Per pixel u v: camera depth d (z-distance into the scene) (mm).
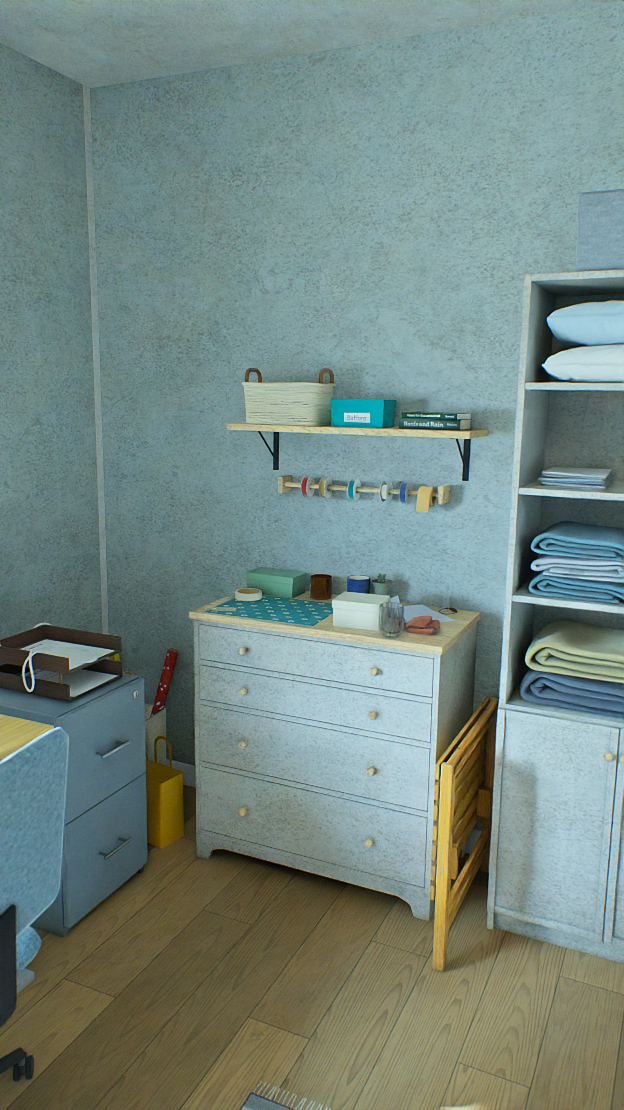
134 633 3558
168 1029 2207
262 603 2966
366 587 2954
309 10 2533
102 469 3480
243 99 2970
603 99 2506
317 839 2793
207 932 2598
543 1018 2268
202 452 3275
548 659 2480
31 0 2508
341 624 2686
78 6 2539
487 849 2922
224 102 3001
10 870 1596
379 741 2639
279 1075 2066
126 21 2633
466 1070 2091
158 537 3426
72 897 2554
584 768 2417
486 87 2634
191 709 3499
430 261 2791
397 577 3022
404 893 2690
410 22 2603
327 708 2697
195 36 2731
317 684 2702
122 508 3478
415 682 2555
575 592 2397
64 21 2644
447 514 2907
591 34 2492
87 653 2710
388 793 2655
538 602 2411
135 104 3149
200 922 2646
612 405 2605
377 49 2752
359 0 2465
